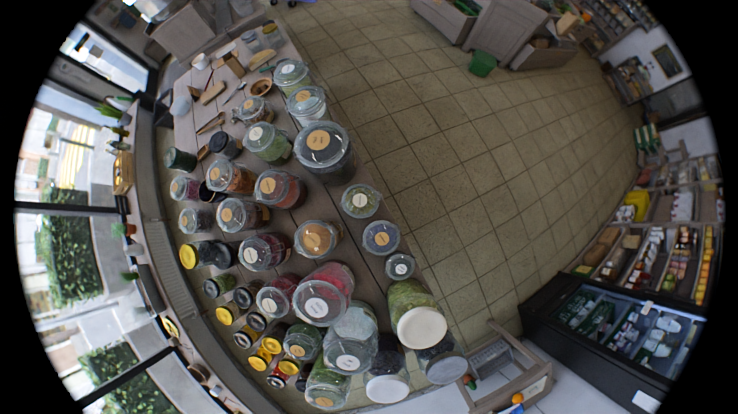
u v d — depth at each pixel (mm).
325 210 623
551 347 894
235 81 645
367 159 1397
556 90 1438
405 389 368
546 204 1386
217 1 656
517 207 1385
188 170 604
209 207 623
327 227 446
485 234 1377
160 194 1369
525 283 1361
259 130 465
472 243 1375
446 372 370
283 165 629
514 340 975
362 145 1401
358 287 614
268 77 644
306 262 617
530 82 1437
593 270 1052
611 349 380
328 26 1457
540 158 1402
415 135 1405
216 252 495
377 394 368
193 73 651
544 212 1384
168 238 1316
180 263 1347
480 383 1095
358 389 1324
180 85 649
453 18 1115
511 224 1380
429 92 1420
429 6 1198
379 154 1399
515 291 1359
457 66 1435
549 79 1444
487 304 1356
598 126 1428
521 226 1379
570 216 1382
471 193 1389
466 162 1398
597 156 1410
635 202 1119
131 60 859
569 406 421
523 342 1251
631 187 1313
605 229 1279
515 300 1355
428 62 1434
